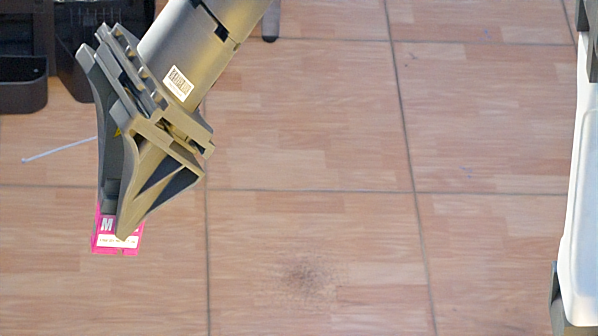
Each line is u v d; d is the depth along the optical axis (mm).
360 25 3250
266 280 2721
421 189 2914
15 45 3113
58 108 2995
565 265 1271
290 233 2806
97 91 1132
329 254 2777
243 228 2806
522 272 2782
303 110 3046
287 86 3093
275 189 2883
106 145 1166
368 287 2728
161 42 1117
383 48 3202
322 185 2901
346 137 3000
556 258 2813
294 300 2693
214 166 2914
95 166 2890
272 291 2704
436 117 3062
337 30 3232
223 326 2639
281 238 2796
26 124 2956
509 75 3171
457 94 3116
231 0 1107
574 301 1257
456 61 3190
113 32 1124
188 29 1111
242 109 3034
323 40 3205
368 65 3159
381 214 2858
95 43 3057
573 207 1234
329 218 2841
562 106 3115
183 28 1112
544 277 2778
